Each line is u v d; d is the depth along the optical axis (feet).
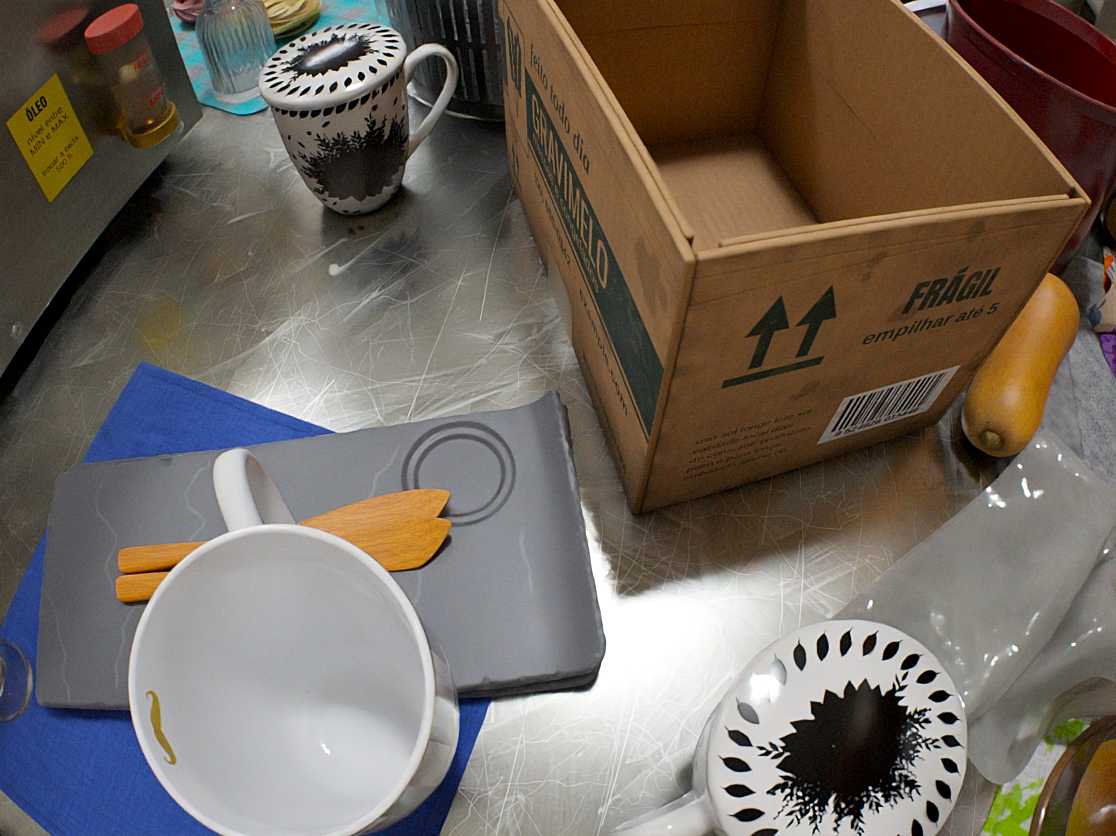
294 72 1.224
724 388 0.899
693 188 1.545
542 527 1.114
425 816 0.942
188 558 0.657
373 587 0.715
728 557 1.151
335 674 0.964
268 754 0.821
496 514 1.126
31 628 1.047
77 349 1.366
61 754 0.936
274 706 0.885
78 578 1.052
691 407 0.917
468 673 0.998
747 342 0.821
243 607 0.774
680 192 1.538
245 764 0.749
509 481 1.163
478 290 1.421
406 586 1.066
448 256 1.467
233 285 1.441
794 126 1.476
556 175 1.116
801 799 0.626
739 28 1.374
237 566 0.705
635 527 1.178
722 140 1.636
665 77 1.455
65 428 1.265
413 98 1.755
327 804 0.801
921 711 0.665
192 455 1.181
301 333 1.373
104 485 1.147
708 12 1.318
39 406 1.292
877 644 0.710
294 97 1.189
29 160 1.150
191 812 0.537
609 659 1.071
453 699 0.718
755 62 1.466
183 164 1.663
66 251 1.359
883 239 0.715
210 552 0.668
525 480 1.158
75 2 1.078
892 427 1.204
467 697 1.025
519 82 1.212
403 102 1.345
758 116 1.615
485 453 1.196
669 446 0.997
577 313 1.227
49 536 1.091
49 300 1.351
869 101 1.174
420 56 1.332
